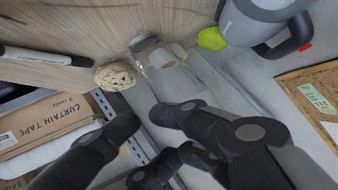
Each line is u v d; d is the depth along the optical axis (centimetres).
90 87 43.9
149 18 25.0
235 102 90.5
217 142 5.2
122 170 108.5
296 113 52.5
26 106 73.4
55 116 73.5
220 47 37.7
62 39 21.0
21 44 18.8
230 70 72.5
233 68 69.2
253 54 52.6
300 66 40.4
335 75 33.3
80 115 74.2
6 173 71.4
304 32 21.8
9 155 73.1
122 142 9.0
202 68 102.2
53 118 73.3
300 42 23.1
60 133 75.3
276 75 49.6
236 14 23.9
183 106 7.8
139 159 68.7
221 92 99.7
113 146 8.6
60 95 75.0
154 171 9.5
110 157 8.3
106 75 30.7
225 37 31.9
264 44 32.2
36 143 74.3
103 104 71.3
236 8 23.0
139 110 114.4
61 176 6.3
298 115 52.3
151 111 9.1
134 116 9.9
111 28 23.3
